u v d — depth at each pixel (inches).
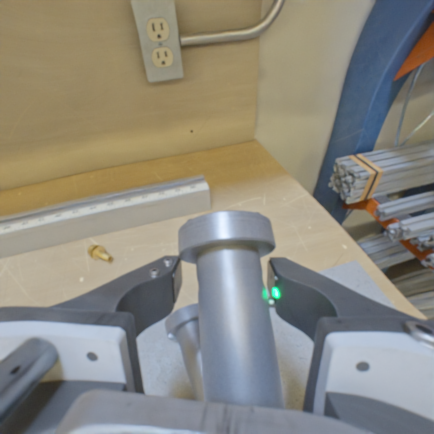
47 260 13.25
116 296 3.37
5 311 2.39
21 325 2.17
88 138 18.25
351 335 2.02
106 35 14.35
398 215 19.25
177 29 13.71
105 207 13.58
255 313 3.63
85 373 2.15
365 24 18.06
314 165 27.29
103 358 2.08
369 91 18.45
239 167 19.16
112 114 17.60
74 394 2.05
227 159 20.21
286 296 4.01
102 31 14.19
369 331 2.05
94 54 14.80
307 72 19.87
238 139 21.81
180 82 17.41
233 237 3.71
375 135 20.92
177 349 9.41
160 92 17.50
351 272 11.43
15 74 14.62
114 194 14.48
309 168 27.39
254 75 18.44
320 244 12.91
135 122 18.44
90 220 13.56
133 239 14.03
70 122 17.10
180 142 20.50
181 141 20.46
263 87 19.83
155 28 13.36
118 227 14.44
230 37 15.30
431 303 25.29
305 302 3.75
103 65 15.34
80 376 2.16
